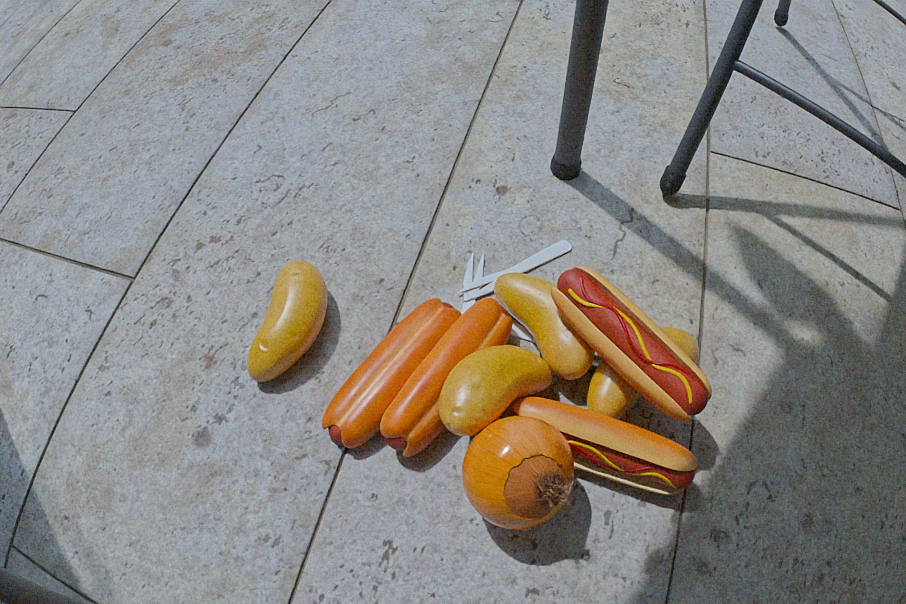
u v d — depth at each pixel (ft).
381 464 1.563
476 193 2.058
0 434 1.560
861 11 2.988
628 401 1.558
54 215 2.035
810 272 1.893
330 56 2.484
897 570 1.334
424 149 2.170
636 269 1.894
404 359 1.615
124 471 1.530
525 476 1.297
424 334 1.657
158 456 1.558
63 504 1.463
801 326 1.781
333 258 1.914
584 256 1.919
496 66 2.453
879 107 2.426
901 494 1.464
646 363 1.472
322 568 1.416
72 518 1.443
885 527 1.416
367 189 2.068
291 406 1.648
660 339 1.486
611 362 1.500
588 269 1.579
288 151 2.172
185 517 1.471
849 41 2.749
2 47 2.841
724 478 1.532
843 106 2.397
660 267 1.899
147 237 1.967
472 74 2.406
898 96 2.503
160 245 1.947
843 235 1.983
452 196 2.050
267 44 2.552
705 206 2.041
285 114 2.284
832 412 1.622
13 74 2.621
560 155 2.022
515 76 2.401
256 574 1.401
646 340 1.487
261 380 1.642
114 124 2.298
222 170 2.127
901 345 1.738
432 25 2.603
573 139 1.945
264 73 2.433
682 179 1.976
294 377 1.695
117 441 1.576
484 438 1.364
